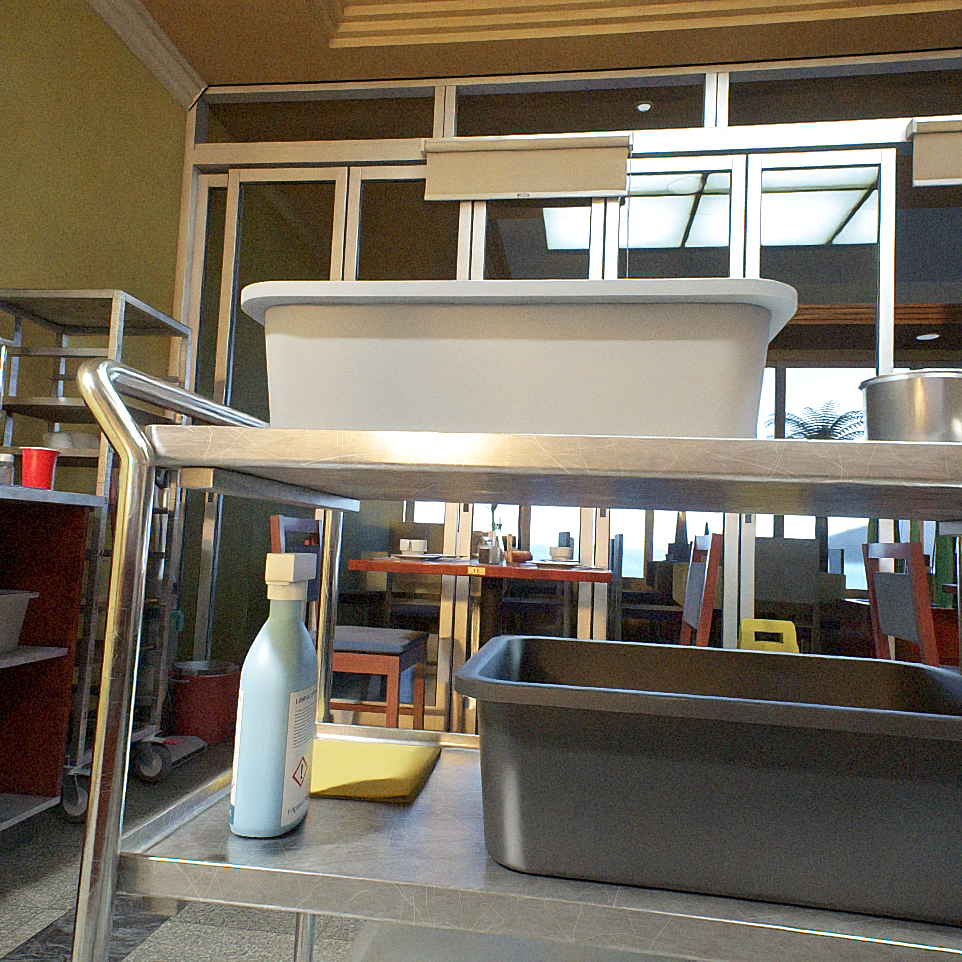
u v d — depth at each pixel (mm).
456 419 637
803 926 544
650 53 3217
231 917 1638
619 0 3019
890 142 3133
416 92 3498
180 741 2492
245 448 586
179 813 681
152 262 3336
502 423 631
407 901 538
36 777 2026
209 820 689
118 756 556
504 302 628
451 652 3221
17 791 2029
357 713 3227
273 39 3240
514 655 885
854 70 3232
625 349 617
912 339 7111
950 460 515
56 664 2048
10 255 2544
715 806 578
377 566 2290
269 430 585
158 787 2439
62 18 2769
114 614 561
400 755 892
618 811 588
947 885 556
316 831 672
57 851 1942
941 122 3054
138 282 3239
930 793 557
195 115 3582
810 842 568
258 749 652
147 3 3073
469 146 3323
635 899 570
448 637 3202
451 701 3176
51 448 2248
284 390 660
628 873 587
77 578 2063
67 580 2067
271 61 3387
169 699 3159
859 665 849
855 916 565
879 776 562
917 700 812
